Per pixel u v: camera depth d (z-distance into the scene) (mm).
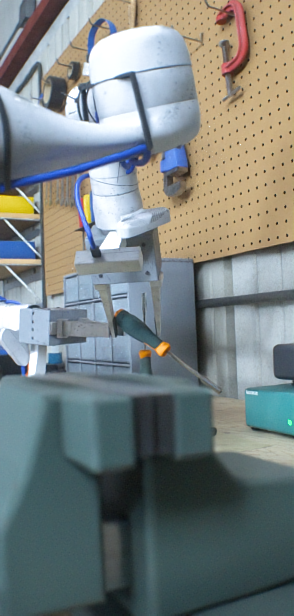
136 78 467
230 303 1183
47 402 236
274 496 286
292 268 1045
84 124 451
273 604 270
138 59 469
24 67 2556
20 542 227
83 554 239
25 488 230
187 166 1273
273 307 1094
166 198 1391
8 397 276
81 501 240
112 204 845
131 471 265
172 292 1258
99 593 242
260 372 1135
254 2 1073
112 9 1649
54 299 2207
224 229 1185
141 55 468
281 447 700
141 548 257
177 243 1350
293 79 989
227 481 273
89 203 1726
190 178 1295
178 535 259
